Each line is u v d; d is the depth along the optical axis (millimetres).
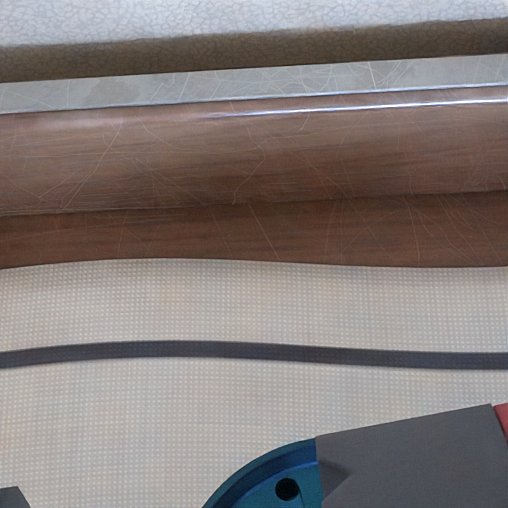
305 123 314
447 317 331
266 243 345
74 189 339
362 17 316
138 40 322
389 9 313
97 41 322
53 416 327
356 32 321
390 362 327
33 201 344
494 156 328
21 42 322
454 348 327
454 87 308
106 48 324
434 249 341
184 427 324
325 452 71
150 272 343
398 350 328
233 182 337
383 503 65
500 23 318
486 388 322
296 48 326
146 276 342
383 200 348
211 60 330
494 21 318
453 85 307
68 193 341
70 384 331
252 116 312
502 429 71
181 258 345
